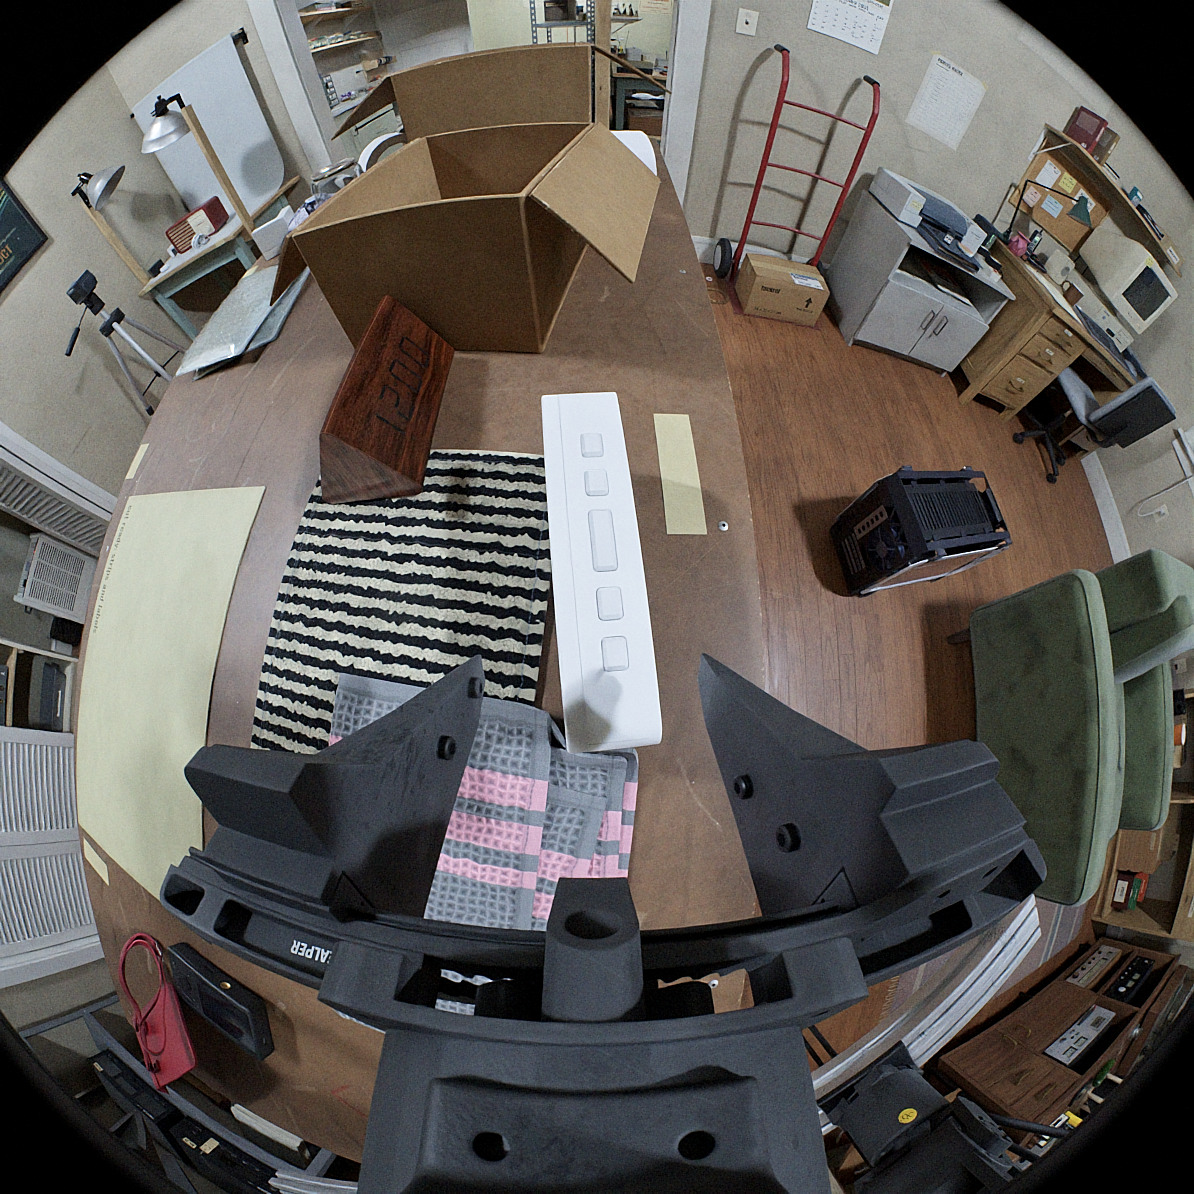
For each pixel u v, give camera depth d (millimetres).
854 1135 78
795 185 1028
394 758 74
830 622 1103
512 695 215
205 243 726
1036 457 1307
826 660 1077
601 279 304
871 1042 142
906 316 1134
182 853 184
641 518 244
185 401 292
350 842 58
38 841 436
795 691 1058
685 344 281
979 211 747
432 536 237
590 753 198
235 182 726
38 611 858
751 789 88
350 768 60
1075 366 1011
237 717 214
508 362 277
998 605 821
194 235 709
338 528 240
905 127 556
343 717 198
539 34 1927
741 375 1327
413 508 242
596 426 176
